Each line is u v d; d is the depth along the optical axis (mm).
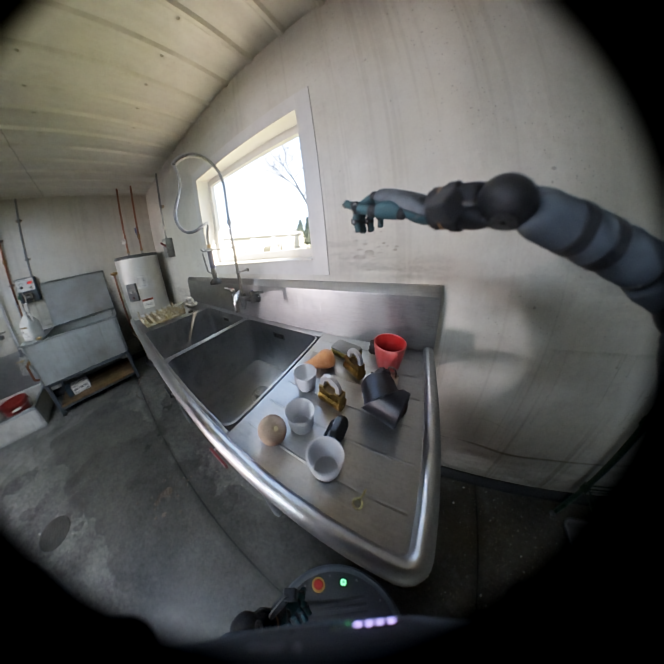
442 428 610
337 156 613
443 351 562
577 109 168
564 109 189
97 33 312
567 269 285
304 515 193
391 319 612
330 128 593
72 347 1211
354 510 199
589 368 255
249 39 559
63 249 1421
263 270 1012
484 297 450
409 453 270
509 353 422
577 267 266
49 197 1238
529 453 379
